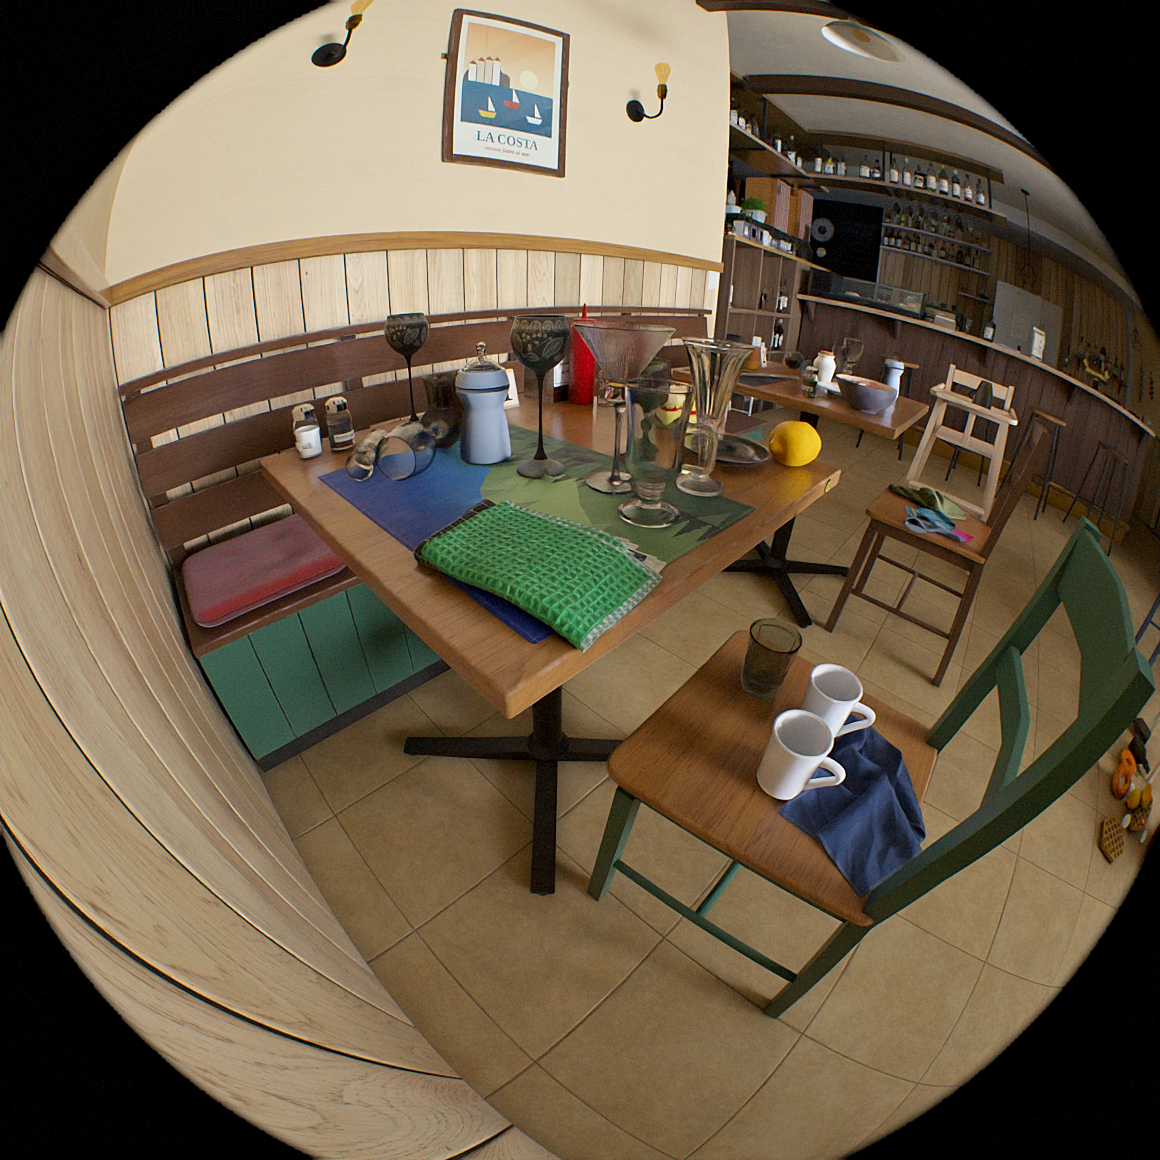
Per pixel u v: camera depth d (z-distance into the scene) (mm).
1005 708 437
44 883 59
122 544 497
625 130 1373
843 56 1369
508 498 590
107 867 125
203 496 958
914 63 956
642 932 800
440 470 667
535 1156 339
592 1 914
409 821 980
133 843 170
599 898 844
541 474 640
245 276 865
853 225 4768
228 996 154
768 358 3835
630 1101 523
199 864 260
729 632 1564
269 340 955
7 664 104
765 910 825
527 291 1462
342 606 1015
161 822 233
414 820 984
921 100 1426
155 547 885
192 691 649
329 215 930
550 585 394
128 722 267
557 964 746
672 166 1608
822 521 2300
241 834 463
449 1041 605
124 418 791
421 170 1023
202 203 685
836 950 473
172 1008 92
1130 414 1933
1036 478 2891
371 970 692
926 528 1235
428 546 436
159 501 896
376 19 600
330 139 810
